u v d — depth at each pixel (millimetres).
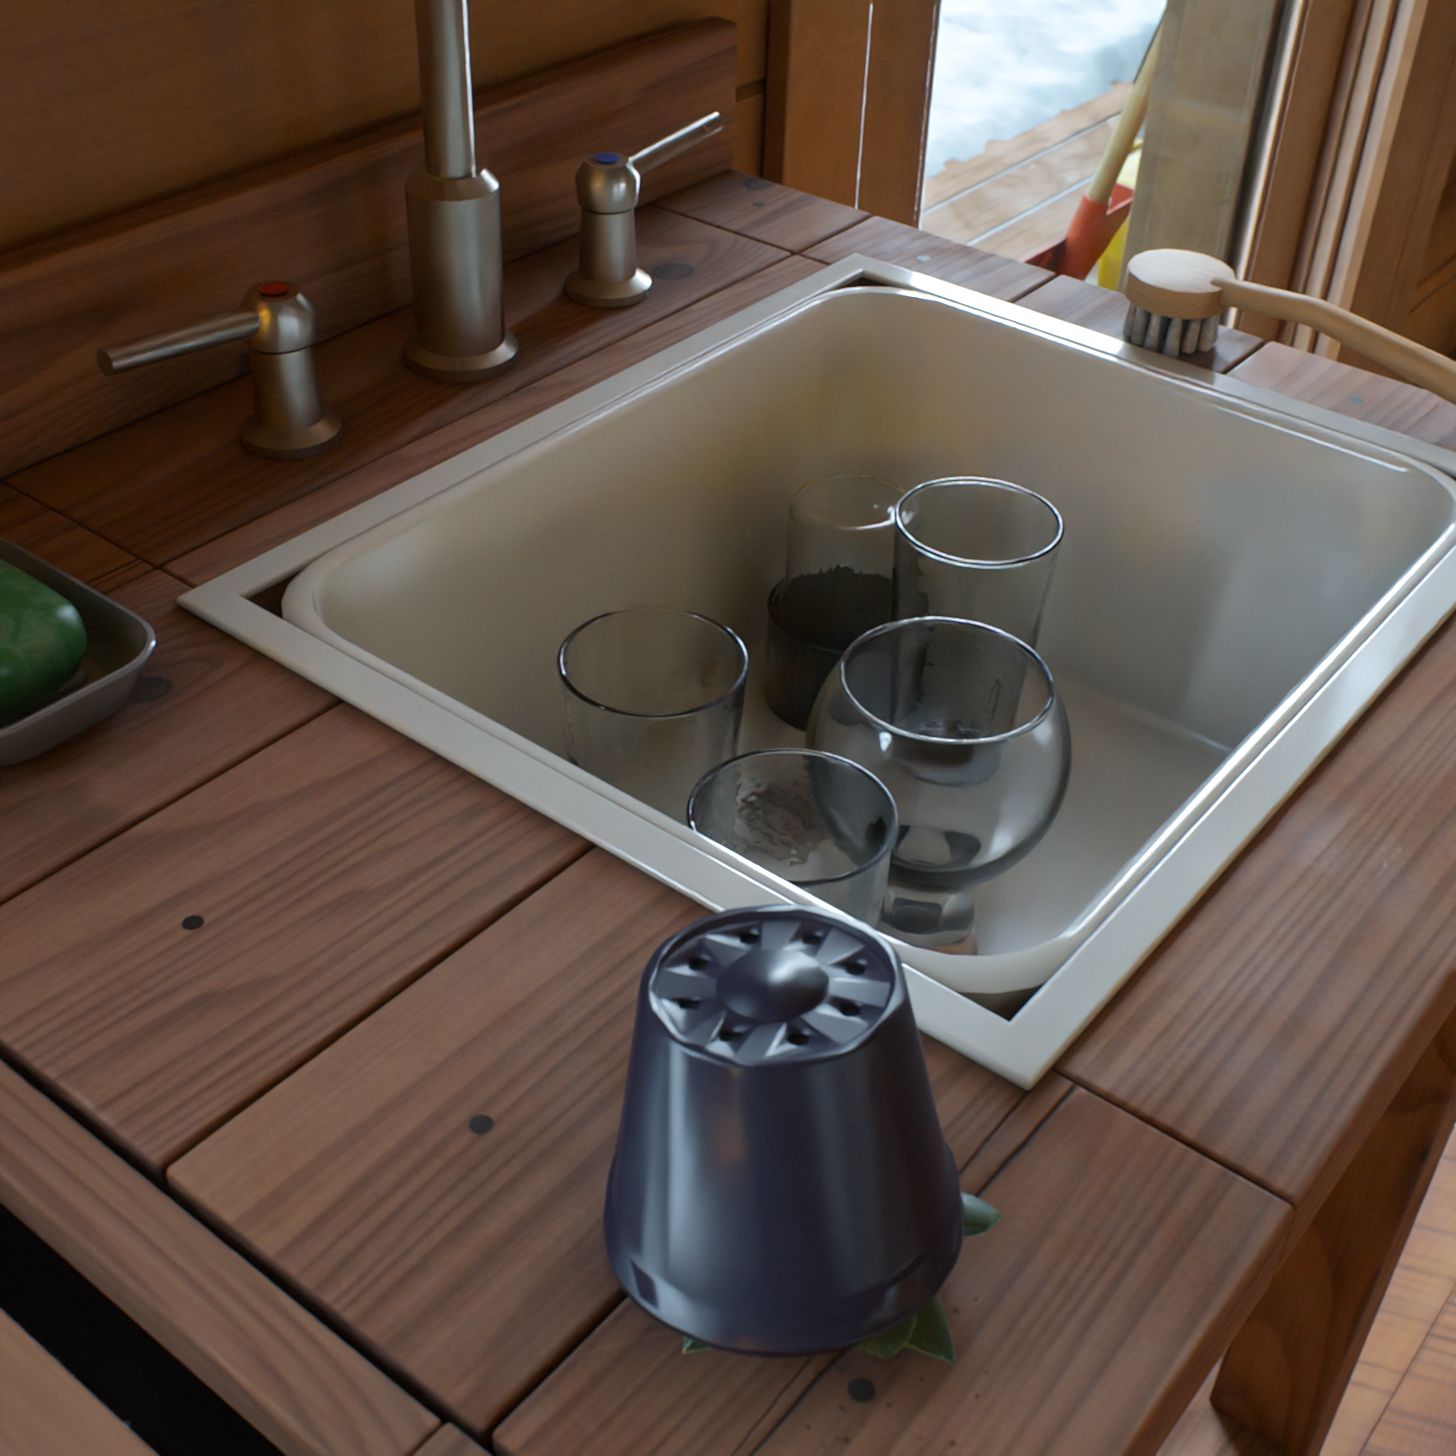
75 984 537
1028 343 903
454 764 625
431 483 767
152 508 753
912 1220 422
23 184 750
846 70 1143
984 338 917
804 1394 437
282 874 578
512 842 593
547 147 947
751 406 906
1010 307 926
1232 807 612
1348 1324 1106
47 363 761
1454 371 824
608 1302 457
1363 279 2058
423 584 762
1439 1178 1633
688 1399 435
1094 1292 462
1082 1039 532
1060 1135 503
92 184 775
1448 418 853
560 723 876
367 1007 534
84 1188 479
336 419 805
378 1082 511
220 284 815
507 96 917
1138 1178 492
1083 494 920
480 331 845
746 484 928
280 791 610
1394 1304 1526
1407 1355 1487
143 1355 520
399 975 544
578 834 597
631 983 544
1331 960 561
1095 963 550
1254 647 896
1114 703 961
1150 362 880
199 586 699
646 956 554
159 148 794
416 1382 440
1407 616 708
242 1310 451
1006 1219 480
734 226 1011
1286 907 580
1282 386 874
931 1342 433
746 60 1093
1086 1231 477
